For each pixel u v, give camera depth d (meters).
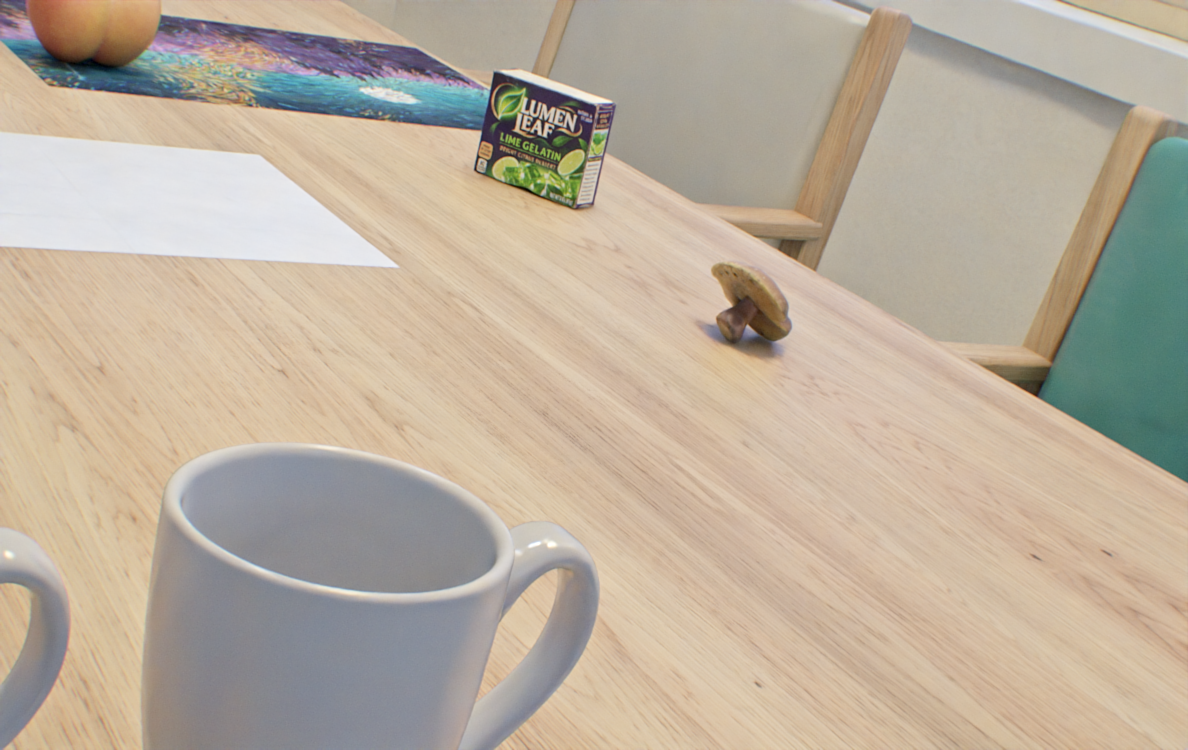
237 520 0.458
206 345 0.808
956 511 0.832
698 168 1.933
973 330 2.106
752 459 0.834
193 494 0.437
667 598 0.672
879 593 0.722
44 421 0.691
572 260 1.088
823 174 1.812
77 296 0.829
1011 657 0.694
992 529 0.821
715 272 1.009
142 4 1.255
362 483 0.468
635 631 0.640
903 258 2.204
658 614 0.657
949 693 0.652
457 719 0.427
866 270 2.259
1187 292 1.389
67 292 0.831
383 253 1.009
